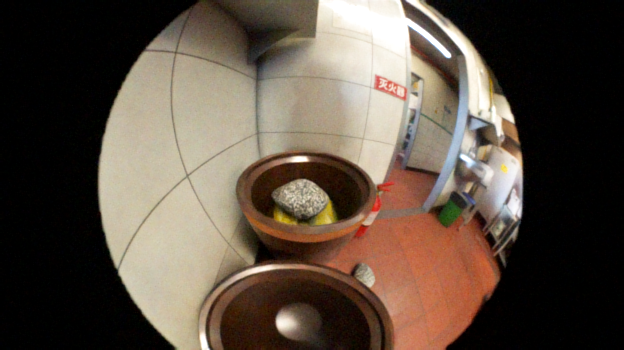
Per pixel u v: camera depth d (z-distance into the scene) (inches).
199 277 6.19
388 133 22.74
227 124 12.44
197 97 6.03
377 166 27.57
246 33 6.67
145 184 2.55
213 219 10.94
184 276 4.34
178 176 6.01
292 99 19.55
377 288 18.97
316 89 18.46
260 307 11.05
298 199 16.66
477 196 25.92
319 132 23.38
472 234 19.68
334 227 9.03
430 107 51.72
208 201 10.29
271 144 24.62
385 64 13.67
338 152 25.79
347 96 19.04
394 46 10.02
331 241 11.07
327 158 24.04
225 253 12.27
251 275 8.26
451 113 47.29
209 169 10.37
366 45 11.65
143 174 2.33
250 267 8.53
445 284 11.05
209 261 8.65
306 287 13.16
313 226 9.01
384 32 8.08
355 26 8.65
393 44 9.72
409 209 43.44
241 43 7.41
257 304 10.61
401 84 15.68
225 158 13.35
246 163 19.77
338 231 9.04
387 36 8.66
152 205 3.12
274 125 22.35
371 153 25.72
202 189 9.33
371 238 32.54
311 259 12.89
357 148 25.18
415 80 73.96
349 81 17.21
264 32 7.94
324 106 20.39
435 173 86.18
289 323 12.24
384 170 28.17
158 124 2.92
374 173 28.71
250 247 20.60
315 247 10.93
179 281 3.48
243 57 9.79
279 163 22.76
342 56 14.08
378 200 26.32
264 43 9.60
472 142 17.69
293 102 19.90
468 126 14.90
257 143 23.75
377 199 26.34
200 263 7.14
